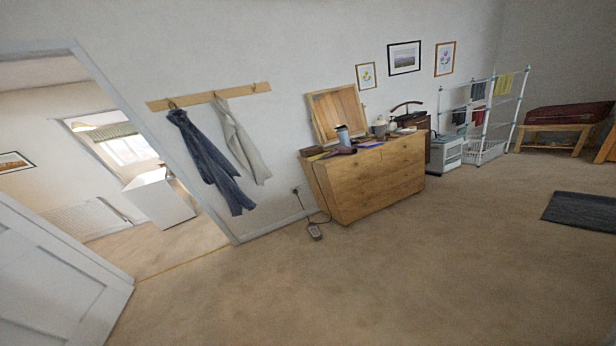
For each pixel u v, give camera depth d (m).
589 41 1.667
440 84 1.983
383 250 1.252
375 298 0.966
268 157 1.504
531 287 0.856
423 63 1.789
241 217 1.604
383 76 1.662
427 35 1.691
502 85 1.739
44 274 0.999
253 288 1.196
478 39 1.967
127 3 0.918
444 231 1.290
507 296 0.844
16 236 0.971
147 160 5.310
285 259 1.377
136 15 0.944
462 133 2.324
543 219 1.189
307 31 1.285
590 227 1.055
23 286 0.901
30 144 2.002
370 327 0.849
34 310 0.880
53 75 1.718
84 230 2.416
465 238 1.195
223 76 1.185
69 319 0.979
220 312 1.088
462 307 0.842
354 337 0.826
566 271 0.886
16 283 0.885
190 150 1.148
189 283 1.365
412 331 0.800
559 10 1.711
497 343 0.707
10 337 0.781
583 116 1.661
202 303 1.175
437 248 1.171
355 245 1.353
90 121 3.923
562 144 1.894
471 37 1.916
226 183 1.280
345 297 1.006
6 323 0.792
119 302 1.272
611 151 1.536
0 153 1.940
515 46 2.033
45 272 1.008
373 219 1.593
